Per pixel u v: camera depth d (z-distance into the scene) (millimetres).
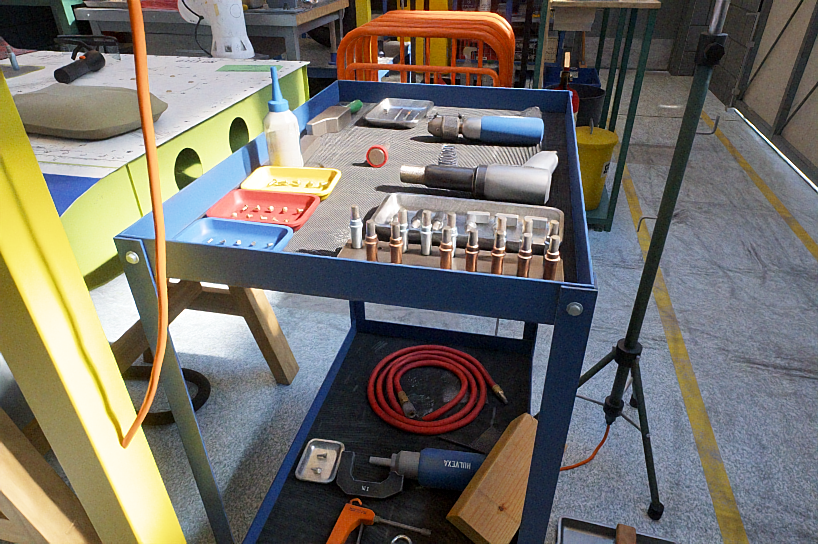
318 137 844
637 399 1147
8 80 977
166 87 924
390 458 1055
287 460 1017
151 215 565
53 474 846
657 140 3245
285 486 1003
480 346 1334
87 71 997
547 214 618
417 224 596
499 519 839
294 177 731
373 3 4873
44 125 680
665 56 4710
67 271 480
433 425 1110
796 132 2905
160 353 486
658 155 3030
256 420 1401
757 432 1362
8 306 452
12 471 789
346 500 978
